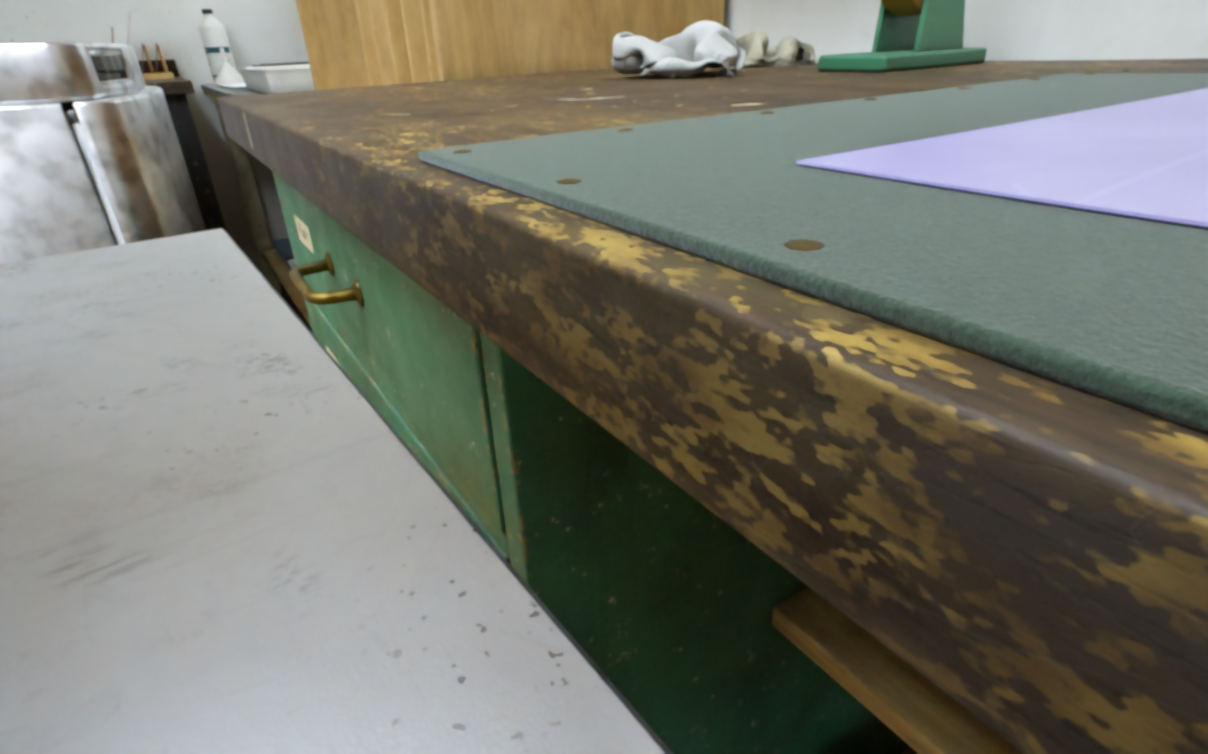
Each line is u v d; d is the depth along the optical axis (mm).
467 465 397
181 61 2548
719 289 118
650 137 270
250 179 2715
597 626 415
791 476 107
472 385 345
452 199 204
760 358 106
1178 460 67
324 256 628
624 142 260
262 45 2666
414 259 256
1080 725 77
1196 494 63
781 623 518
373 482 141
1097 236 124
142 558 123
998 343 87
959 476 81
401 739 88
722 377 115
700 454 127
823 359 95
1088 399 79
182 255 311
